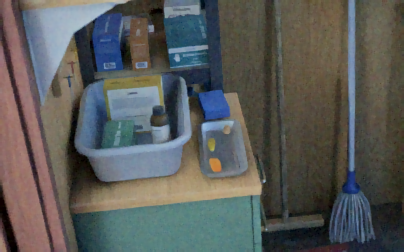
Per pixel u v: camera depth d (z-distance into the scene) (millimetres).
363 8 2427
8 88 1225
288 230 2681
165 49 2064
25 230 1400
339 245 2575
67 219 1477
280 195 2811
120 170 1540
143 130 1746
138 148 1484
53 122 1429
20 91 1243
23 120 1273
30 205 1355
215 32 1863
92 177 1595
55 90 1458
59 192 1418
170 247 1586
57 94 1464
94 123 1712
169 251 1592
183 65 1938
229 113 1791
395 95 2614
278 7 2333
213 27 1856
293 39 2467
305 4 2403
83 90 1924
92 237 1556
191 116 1816
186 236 1574
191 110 1845
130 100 1701
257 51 2480
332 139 2693
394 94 2611
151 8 2370
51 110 1421
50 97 1424
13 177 1334
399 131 2697
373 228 2740
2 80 1216
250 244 1599
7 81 1218
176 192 1516
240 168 1574
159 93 1694
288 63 2513
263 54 2488
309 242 2695
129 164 1530
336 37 2475
